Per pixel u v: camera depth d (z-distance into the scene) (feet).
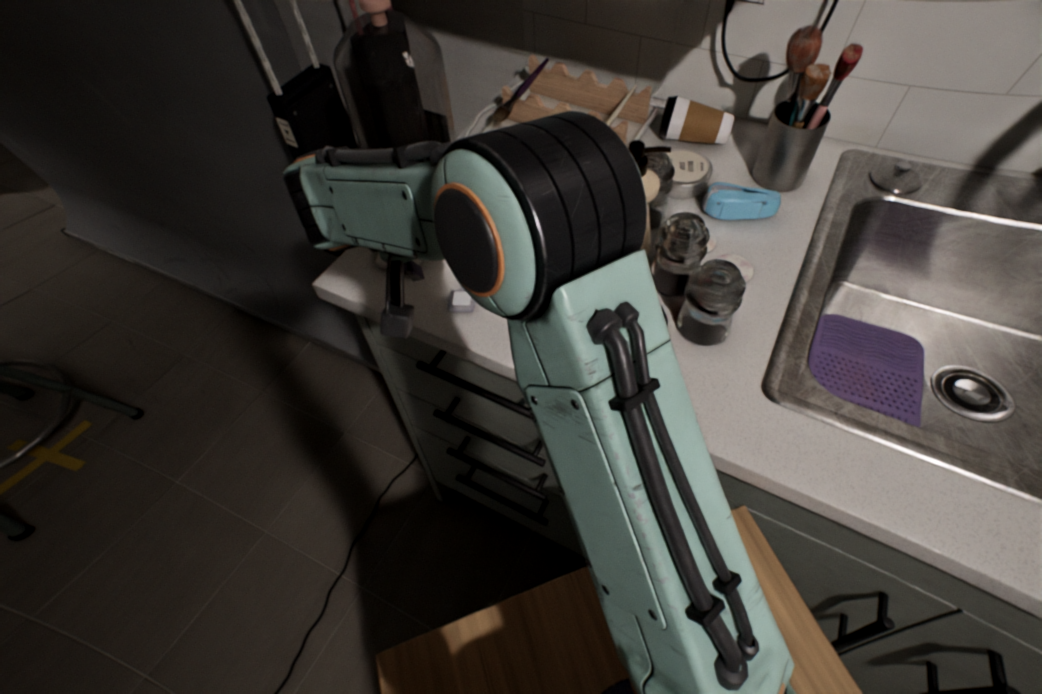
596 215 0.649
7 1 4.389
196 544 4.867
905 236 2.936
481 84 3.995
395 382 3.426
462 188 0.636
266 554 4.791
